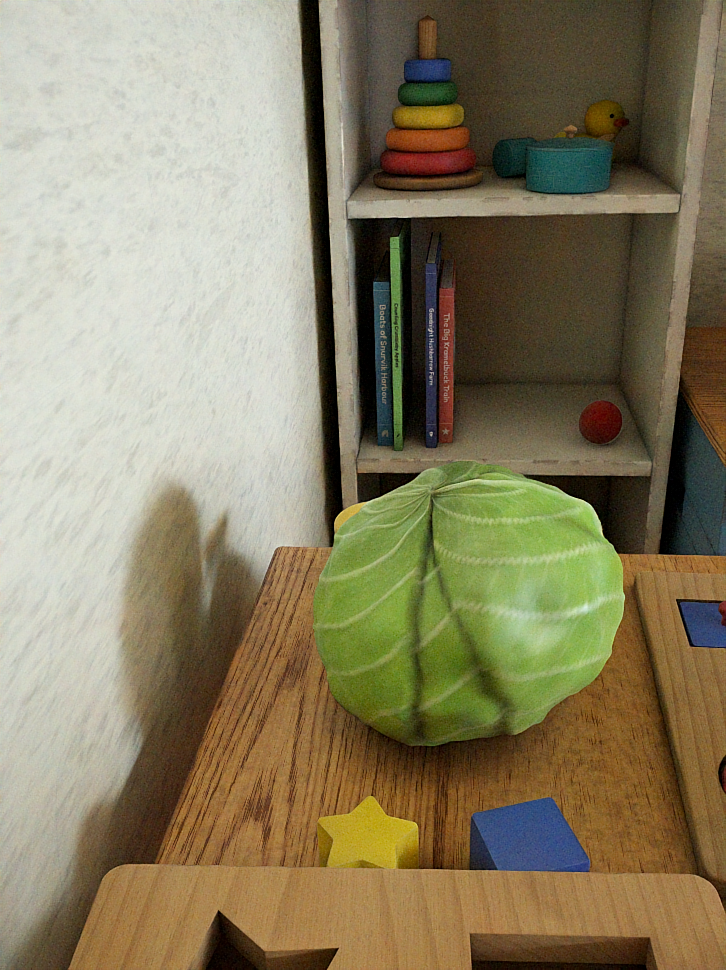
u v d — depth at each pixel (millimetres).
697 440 979
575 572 393
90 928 219
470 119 1133
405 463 1050
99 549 415
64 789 382
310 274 960
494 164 1053
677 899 221
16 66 332
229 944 235
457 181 976
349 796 428
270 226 763
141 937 216
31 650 351
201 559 576
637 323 1122
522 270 1204
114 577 433
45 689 363
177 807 426
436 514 412
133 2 447
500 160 1042
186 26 530
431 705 396
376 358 1041
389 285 1005
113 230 426
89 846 408
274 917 220
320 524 1051
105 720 425
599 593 402
